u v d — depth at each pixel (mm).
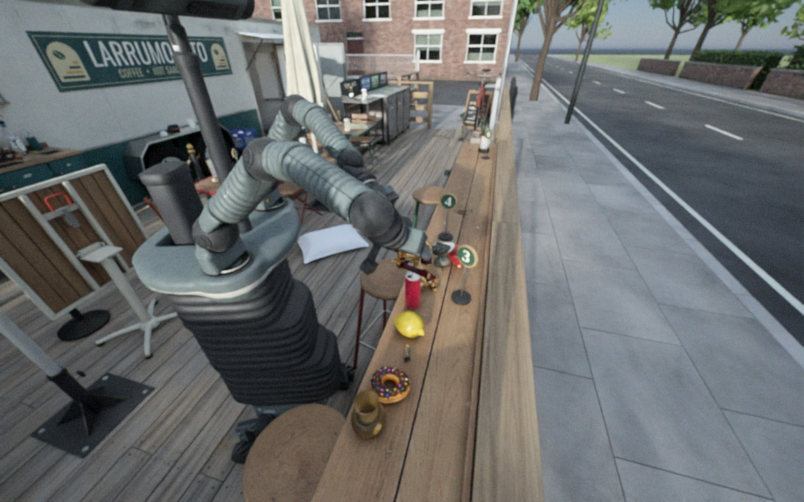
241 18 824
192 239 984
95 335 2203
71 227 1807
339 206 491
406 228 580
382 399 746
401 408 753
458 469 645
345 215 491
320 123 861
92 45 3312
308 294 1292
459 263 1223
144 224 3580
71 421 1690
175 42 726
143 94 3869
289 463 900
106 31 3416
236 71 5177
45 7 2941
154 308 2430
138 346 2128
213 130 841
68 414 1673
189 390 1850
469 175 2111
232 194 675
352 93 5423
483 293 1059
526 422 677
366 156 5780
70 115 3232
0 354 2069
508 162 2190
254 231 1028
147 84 3896
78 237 1842
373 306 2446
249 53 6392
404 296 1091
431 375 829
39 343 2144
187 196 945
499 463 610
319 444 943
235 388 1349
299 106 903
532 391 737
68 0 3082
